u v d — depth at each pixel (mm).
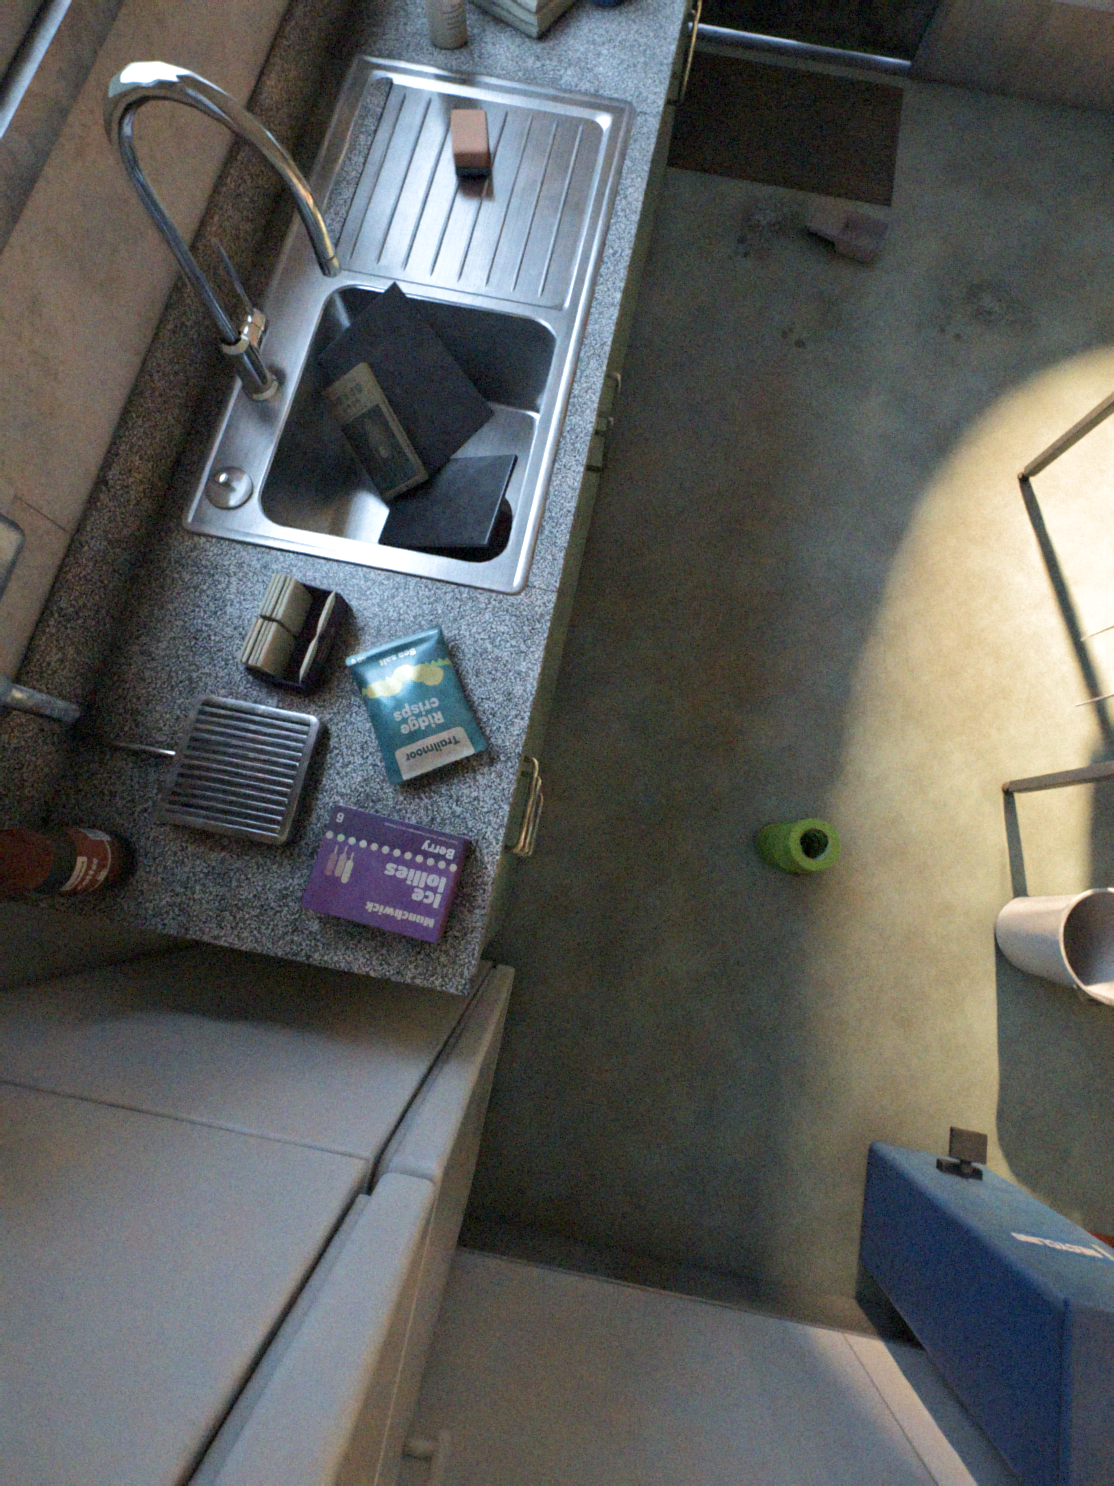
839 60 2222
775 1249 1440
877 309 2000
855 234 2059
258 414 838
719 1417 1028
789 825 1451
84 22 598
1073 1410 863
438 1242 624
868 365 1954
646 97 975
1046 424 1925
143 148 693
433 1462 728
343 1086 622
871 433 1903
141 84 500
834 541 1823
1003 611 1790
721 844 1631
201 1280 336
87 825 722
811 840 1535
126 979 818
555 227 920
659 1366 1111
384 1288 358
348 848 682
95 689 756
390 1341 359
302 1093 588
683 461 1867
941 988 1569
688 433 1887
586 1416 978
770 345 1961
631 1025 1534
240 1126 505
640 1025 1534
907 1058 1533
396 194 926
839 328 1981
